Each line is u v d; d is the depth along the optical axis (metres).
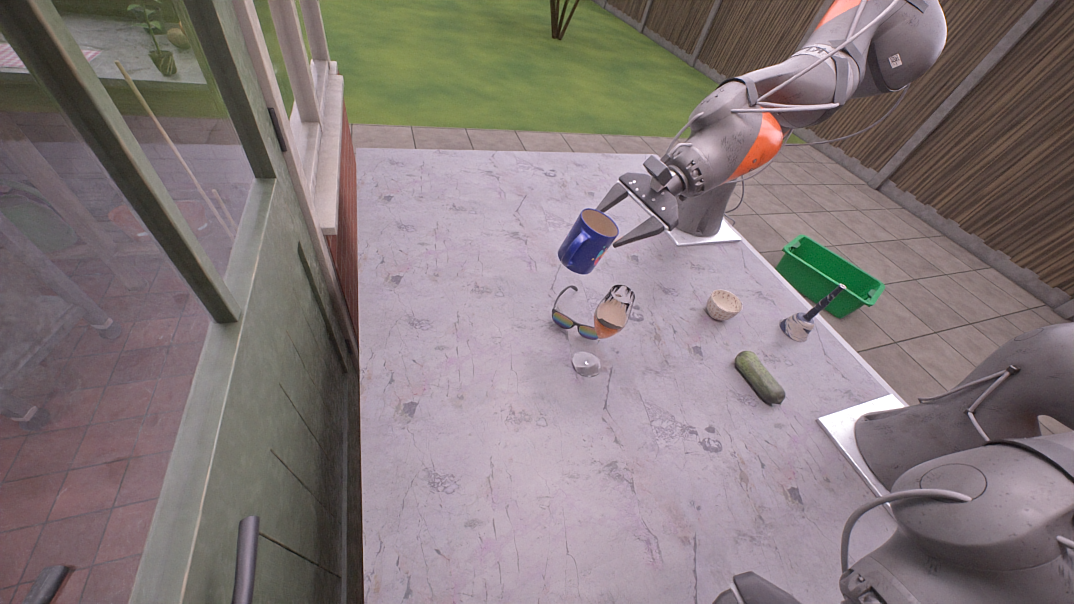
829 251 2.564
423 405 0.740
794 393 0.936
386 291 0.914
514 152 1.512
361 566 1.137
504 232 1.154
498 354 0.852
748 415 0.866
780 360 1.004
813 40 0.693
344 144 1.722
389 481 0.639
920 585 0.295
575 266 0.712
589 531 0.644
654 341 0.966
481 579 0.573
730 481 0.751
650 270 1.161
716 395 0.888
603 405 0.814
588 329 0.905
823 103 0.668
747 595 0.351
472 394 0.775
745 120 0.641
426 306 0.906
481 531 0.615
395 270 0.966
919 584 0.296
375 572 0.555
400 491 0.632
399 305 0.893
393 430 0.697
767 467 0.787
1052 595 0.252
